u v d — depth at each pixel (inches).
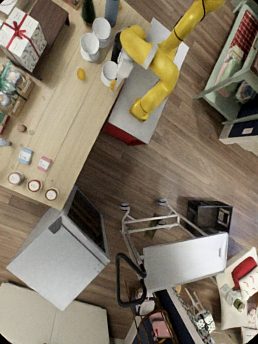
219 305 102.15
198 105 82.86
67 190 40.53
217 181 91.20
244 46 76.86
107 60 39.90
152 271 43.89
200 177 87.71
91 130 40.62
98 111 40.60
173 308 68.09
